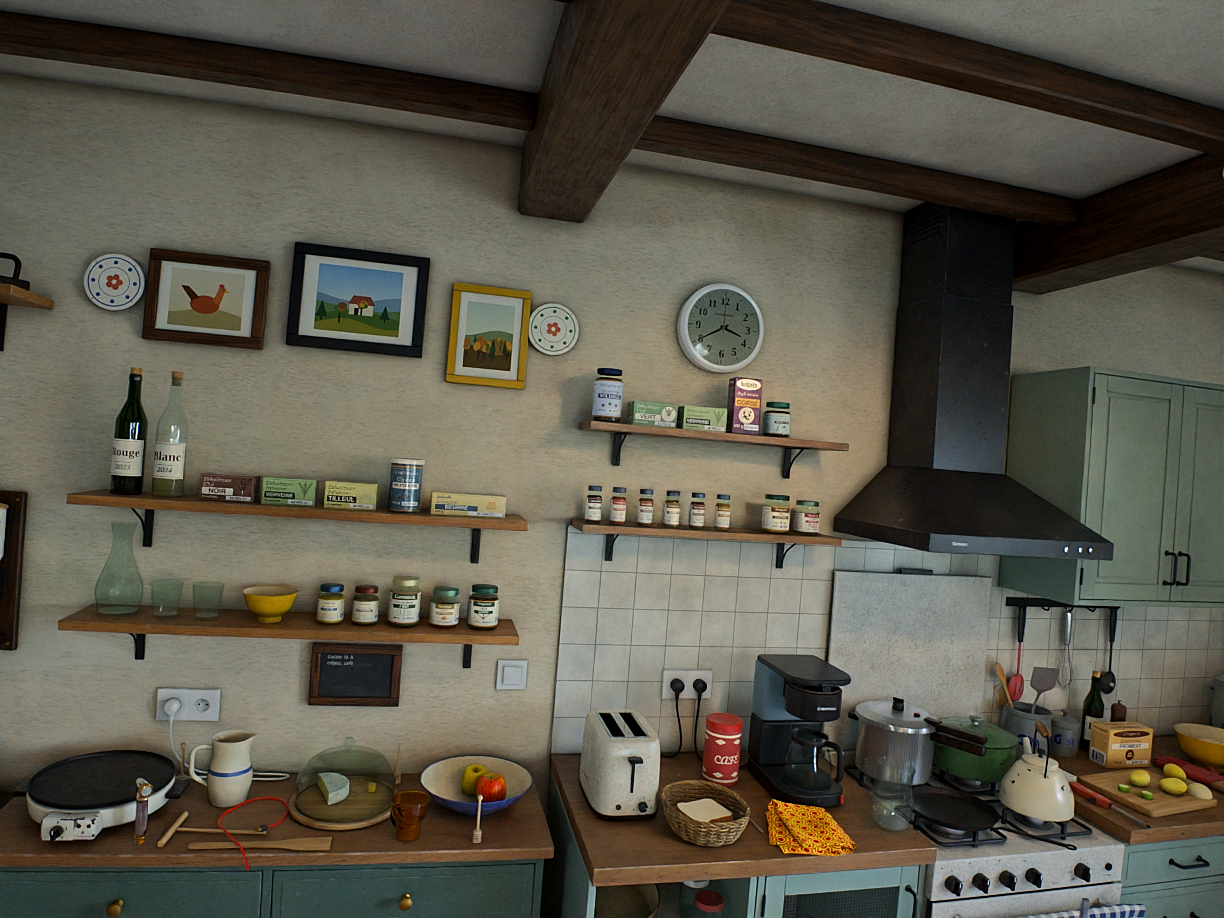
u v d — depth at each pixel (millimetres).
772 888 1680
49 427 1864
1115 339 2600
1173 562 2254
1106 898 1859
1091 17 1307
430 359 2078
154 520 1921
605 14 1116
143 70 1648
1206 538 2286
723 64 1598
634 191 2206
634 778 1775
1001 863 1791
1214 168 1741
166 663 1928
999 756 2133
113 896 1526
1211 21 1274
